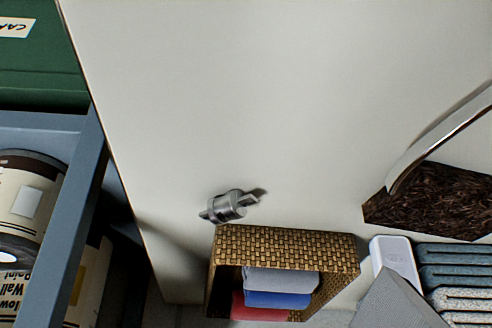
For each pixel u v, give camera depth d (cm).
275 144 31.4
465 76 25.1
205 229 44.8
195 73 25.3
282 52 23.8
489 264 45.4
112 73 25.4
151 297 72.5
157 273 57.7
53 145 44.8
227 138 30.8
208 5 21.2
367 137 30.4
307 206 39.8
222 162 33.6
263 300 49.3
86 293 55.2
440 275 44.3
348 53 23.7
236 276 56.7
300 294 49.6
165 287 63.3
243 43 23.3
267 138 30.7
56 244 35.0
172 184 36.7
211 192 37.8
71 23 22.3
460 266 44.8
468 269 44.5
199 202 39.5
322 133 30.1
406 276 42.1
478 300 42.3
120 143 31.6
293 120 28.9
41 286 32.7
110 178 50.5
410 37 22.7
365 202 38.7
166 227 44.6
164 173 35.2
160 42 23.3
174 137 30.8
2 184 42.4
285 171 34.6
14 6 63.5
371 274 56.4
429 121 28.7
